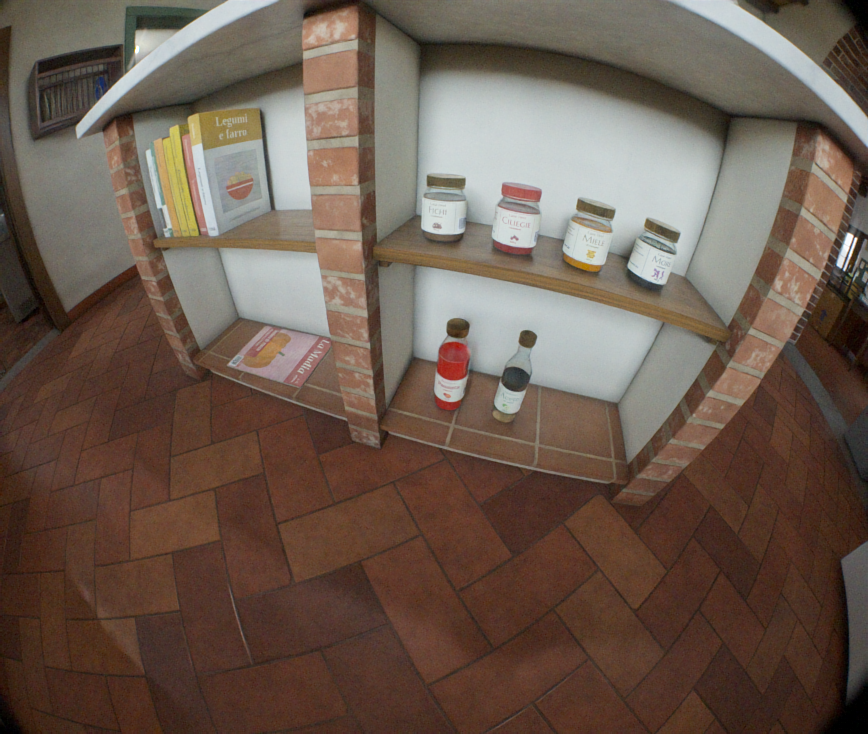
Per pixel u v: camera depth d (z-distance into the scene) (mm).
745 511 519
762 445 684
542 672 351
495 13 225
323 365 837
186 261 731
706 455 696
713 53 119
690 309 366
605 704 266
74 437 634
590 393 762
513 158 487
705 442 425
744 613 299
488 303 701
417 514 627
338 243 424
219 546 517
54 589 259
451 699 325
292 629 412
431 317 775
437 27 295
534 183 504
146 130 440
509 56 361
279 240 492
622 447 638
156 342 1057
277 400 861
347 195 375
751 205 260
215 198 505
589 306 620
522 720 277
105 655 216
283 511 608
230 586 456
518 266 415
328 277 471
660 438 492
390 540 579
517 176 507
